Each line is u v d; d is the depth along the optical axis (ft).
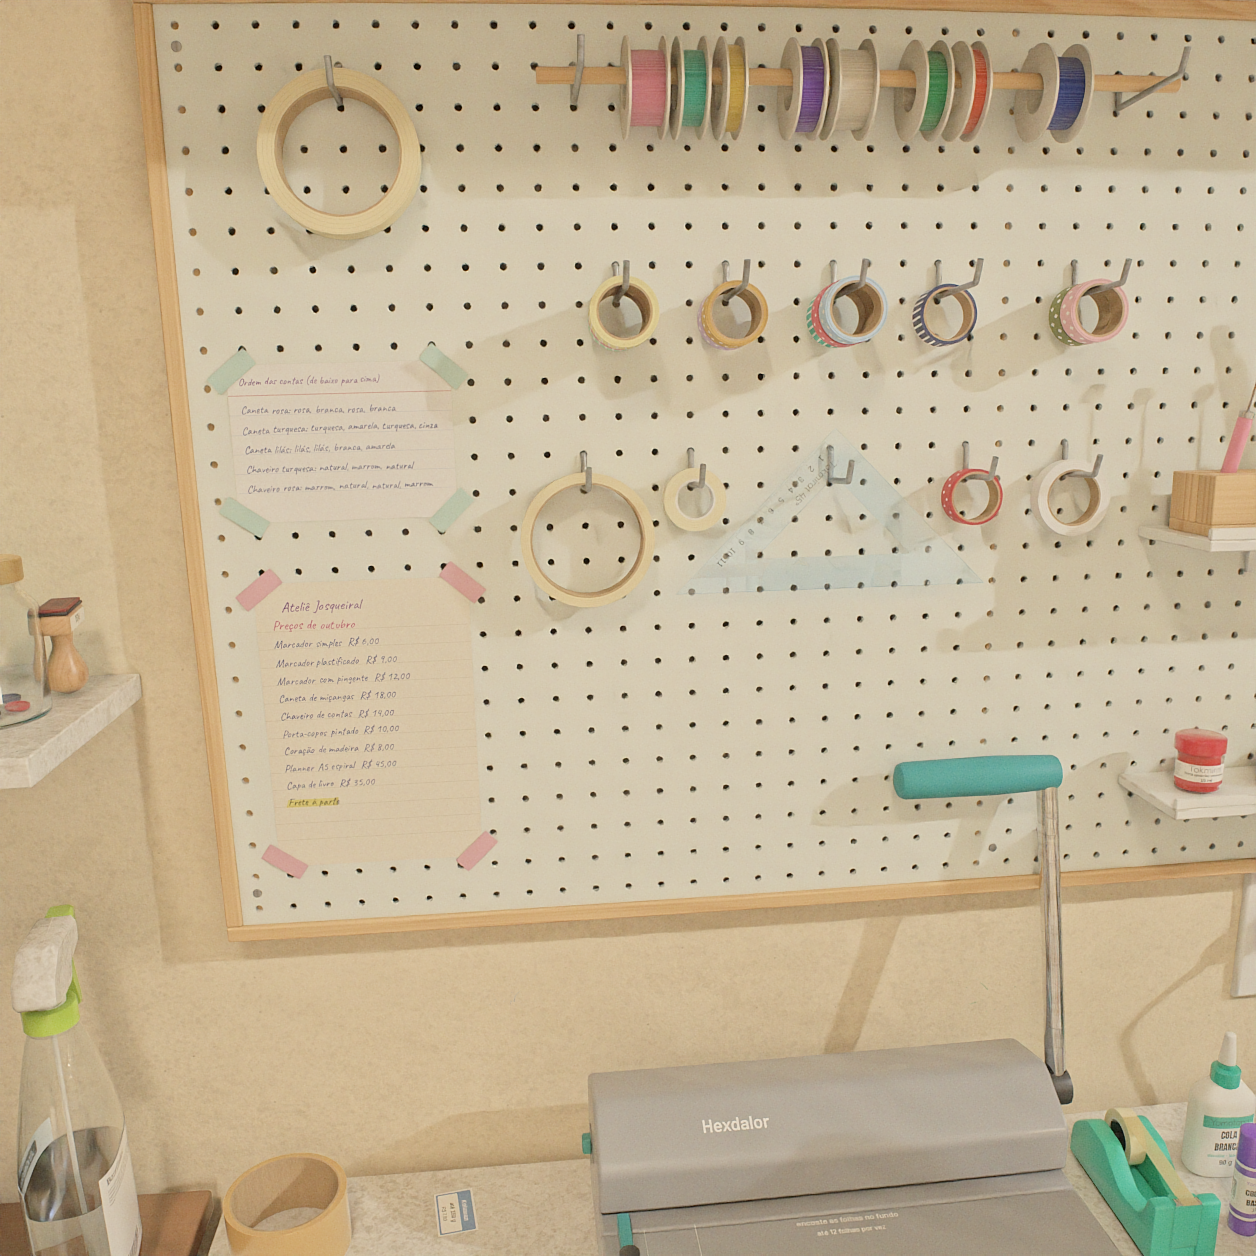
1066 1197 2.467
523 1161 2.935
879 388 2.505
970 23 2.353
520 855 2.661
